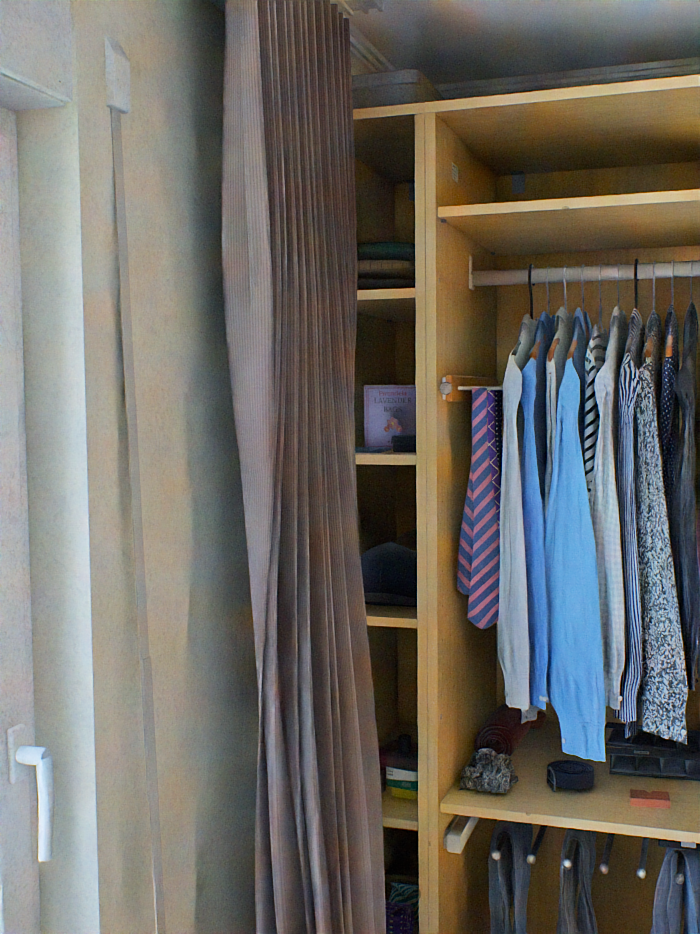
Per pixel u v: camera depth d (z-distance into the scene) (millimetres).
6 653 1253
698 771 2032
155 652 1465
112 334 1349
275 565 1484
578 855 2027
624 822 1835
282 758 1513
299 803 1524
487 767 2007
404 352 2466
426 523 1891
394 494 2480
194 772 1582
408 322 2458
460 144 2024
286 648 1524
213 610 1637
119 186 1349
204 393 1598
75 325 1288
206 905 1626
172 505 1506
